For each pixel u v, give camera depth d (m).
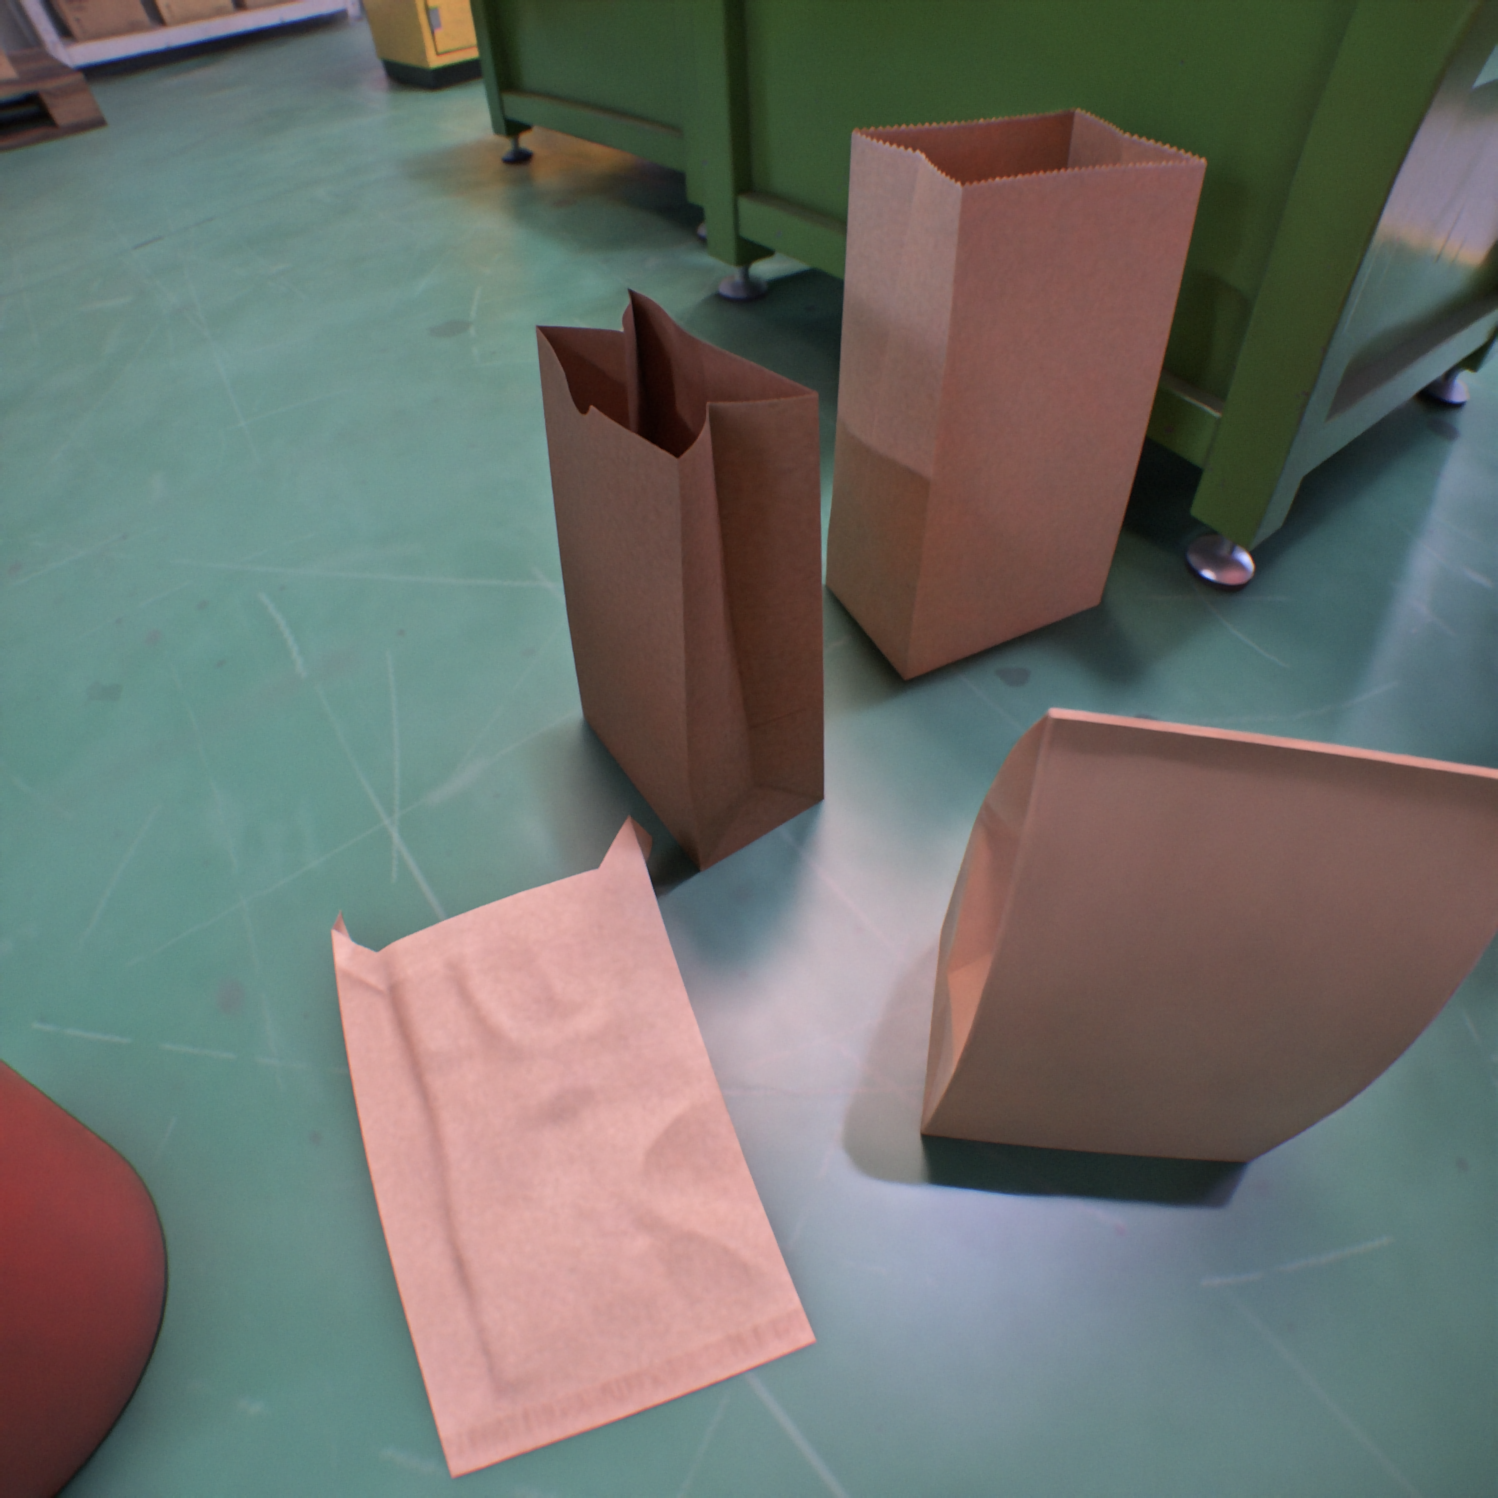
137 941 0.524
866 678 0.642
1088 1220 0.404
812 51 0.746
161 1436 0.348
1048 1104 0.370
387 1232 0.390
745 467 0.389
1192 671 0.634
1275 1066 0.318
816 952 0.511
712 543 0.399
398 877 0.552
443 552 0.756
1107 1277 0.385
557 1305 0.371
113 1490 0.336
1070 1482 0.329
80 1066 0.468
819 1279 0.396
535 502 0.794
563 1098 0.417
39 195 1.848
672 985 0.457
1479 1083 0.424
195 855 0.566
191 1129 0.446
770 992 0.496
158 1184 0.424
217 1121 0.449
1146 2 0.494
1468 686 0.613
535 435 0.867
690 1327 0.378
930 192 0.406
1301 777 0.252
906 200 0.434
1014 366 0.475
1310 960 0.281
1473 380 0.930
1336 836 0.258
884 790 0.580
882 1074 0.463
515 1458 0.345
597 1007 0.442
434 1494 0.335
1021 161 0.492
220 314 1.170
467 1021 0.433
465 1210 0.390
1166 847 0.272
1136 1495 0.323
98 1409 0.335
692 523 0.369
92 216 1.658
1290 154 0.478
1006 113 0.629
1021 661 0.646
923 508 0.526
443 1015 0.434
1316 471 0.798
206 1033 0.484
